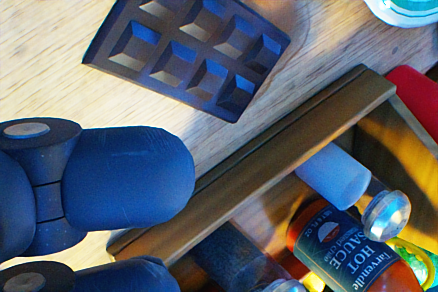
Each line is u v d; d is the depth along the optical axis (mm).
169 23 290
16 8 235
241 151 411
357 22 400
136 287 117
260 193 399
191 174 114
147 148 109
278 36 351
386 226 411
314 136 410
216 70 333
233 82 351
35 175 103
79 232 114
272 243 526
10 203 99
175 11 282
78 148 107
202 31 304
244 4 318
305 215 508
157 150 109
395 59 469
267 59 353
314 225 503
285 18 349
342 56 417
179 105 344
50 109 285
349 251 487
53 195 106
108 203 109
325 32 385
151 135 110
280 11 342
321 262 501
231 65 342
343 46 410
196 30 302
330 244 495
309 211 508
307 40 379
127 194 109
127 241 389
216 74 333
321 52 398
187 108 350
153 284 118
